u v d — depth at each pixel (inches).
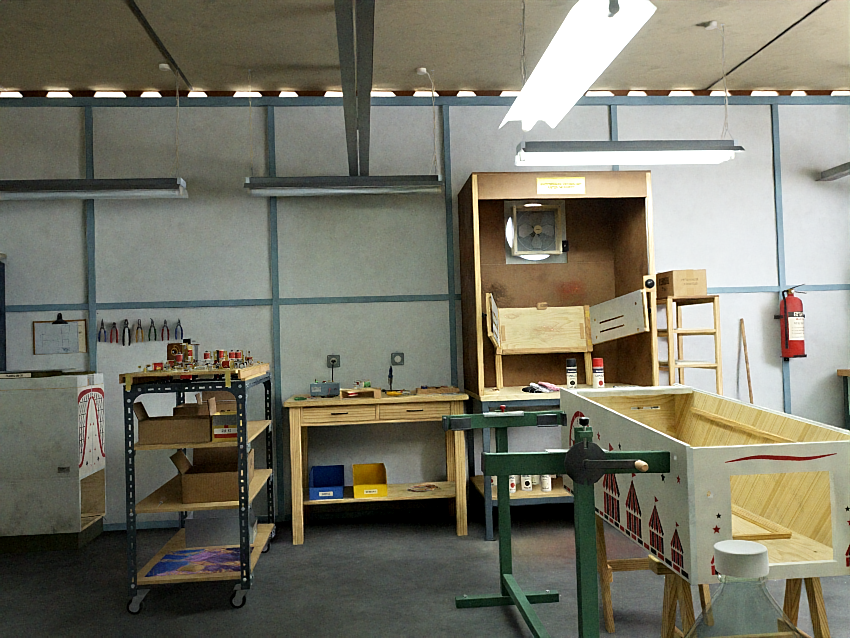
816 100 208.11
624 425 98.93
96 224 191.25
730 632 113.43
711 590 131.96
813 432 91.52
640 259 182.02
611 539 166.50
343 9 91.31
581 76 111.40
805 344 207.20
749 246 206.57
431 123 199.68
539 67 106.31
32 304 189.31
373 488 175.98
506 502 128.35
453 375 197.49
